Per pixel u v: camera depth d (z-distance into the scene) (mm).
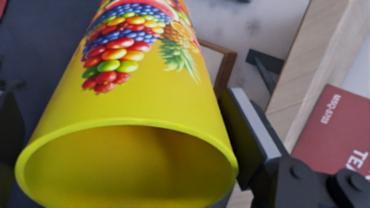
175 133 153
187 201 125
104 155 138
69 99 79
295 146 167
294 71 126
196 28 412
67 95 81
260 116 100
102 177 131
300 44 122
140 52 93
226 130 104
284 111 132
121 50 94
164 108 75
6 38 398
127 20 112
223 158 109
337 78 212
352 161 149
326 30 115
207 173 123
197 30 412
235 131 97
